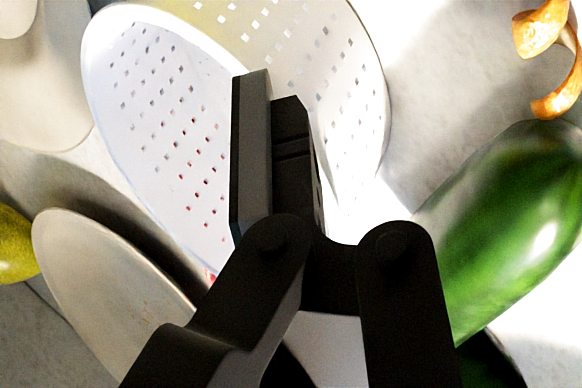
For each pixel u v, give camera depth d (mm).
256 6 338
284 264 141
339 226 342
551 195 299
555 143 301
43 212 624
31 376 768
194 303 576
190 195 433
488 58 332
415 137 381
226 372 126
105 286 671
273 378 154
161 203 428
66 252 665
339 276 144
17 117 554
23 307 790
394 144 392
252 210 152
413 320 128
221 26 330
